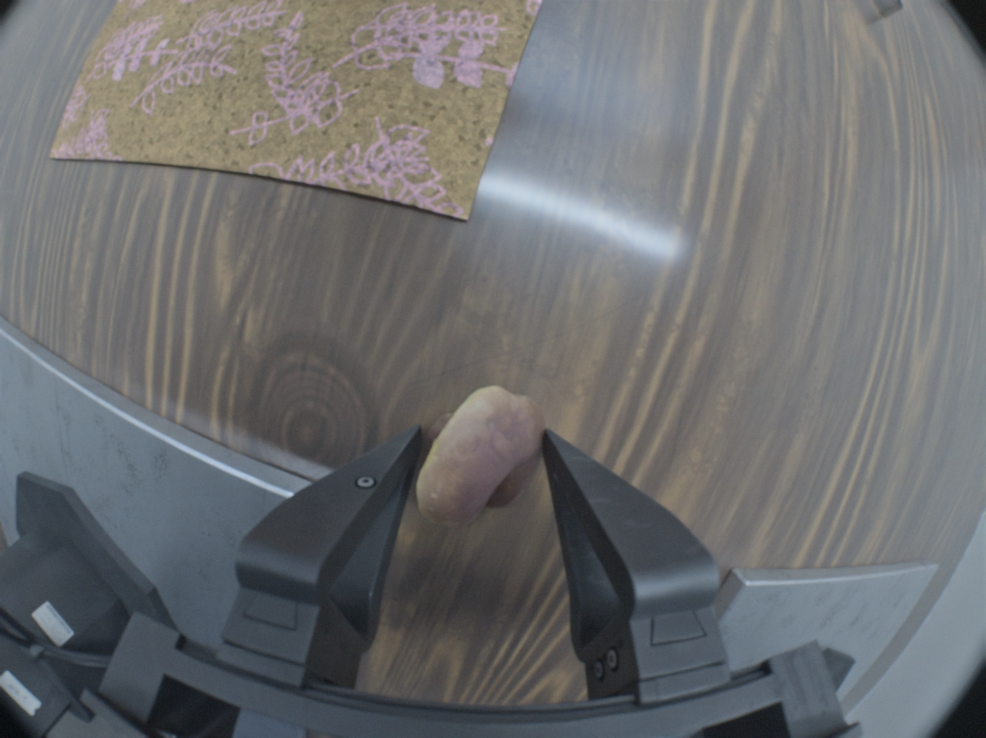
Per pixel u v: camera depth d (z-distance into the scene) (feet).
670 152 0.433
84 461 0.442
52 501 0.427
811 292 0.462
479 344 0.471
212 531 0.456
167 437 0.437
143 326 0.461
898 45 0.358
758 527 0.524
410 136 0.418
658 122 0.427
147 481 0.445
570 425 0.488
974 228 0.429
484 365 0.475
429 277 0.458
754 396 0.486
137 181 0.424
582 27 0.403
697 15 0.392
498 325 0.468
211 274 0.452
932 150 0.404
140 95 0.385
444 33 0.393
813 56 0.392
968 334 0.475
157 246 0.443
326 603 0.200
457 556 0.518
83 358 0.467
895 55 0.366
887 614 0.550
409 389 0.479
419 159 0.423
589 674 0.236
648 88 0.418
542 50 0.410
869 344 0.476
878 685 0.730
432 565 0.521
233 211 0.440
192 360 0.471
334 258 0.453
